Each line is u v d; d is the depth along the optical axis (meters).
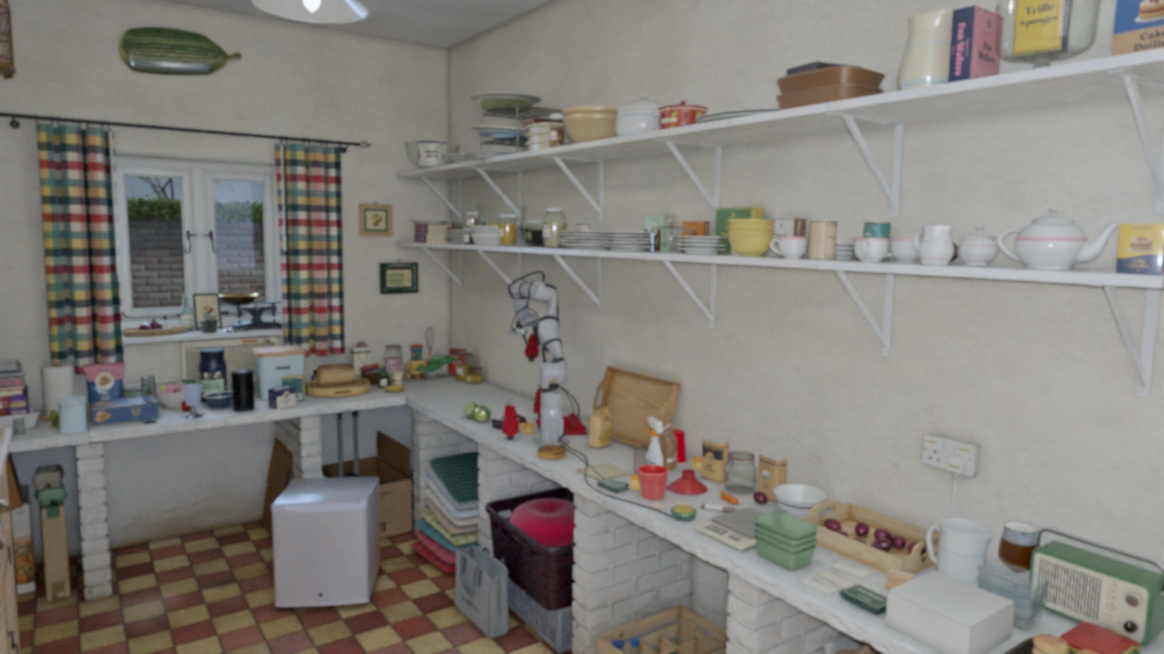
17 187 3.473
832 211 2.378
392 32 4.252
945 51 1.847
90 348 3.595
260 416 3.603
